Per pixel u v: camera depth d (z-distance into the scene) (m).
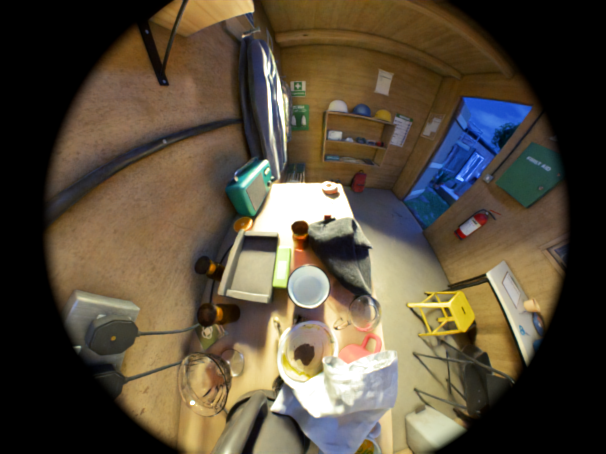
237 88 0.286
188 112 0.150
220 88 0.210
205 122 0.211
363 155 1.666
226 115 0.285
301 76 0.830
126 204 0.076
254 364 0.141
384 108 1.036
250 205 0.371
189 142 0.183
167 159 0.140
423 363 0.402
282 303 0.240
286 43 0.492
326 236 0.302
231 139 0.351
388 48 0.408
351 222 0.338
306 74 0.811
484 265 0.473
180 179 0.182
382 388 0.058
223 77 0.199
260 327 0.198
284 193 0.531
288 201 0.490
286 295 0.253
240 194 0.322
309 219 0.421
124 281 0.063
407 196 1.843
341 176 2.032
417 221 1.584
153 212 0.126
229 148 0.351
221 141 0.300
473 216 0.598
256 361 0.146
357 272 0.250
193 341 0.145
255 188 0.383
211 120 0.230
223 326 0.184
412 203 1.927
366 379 0.067
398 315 0.759
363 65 0.662
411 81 0.657
